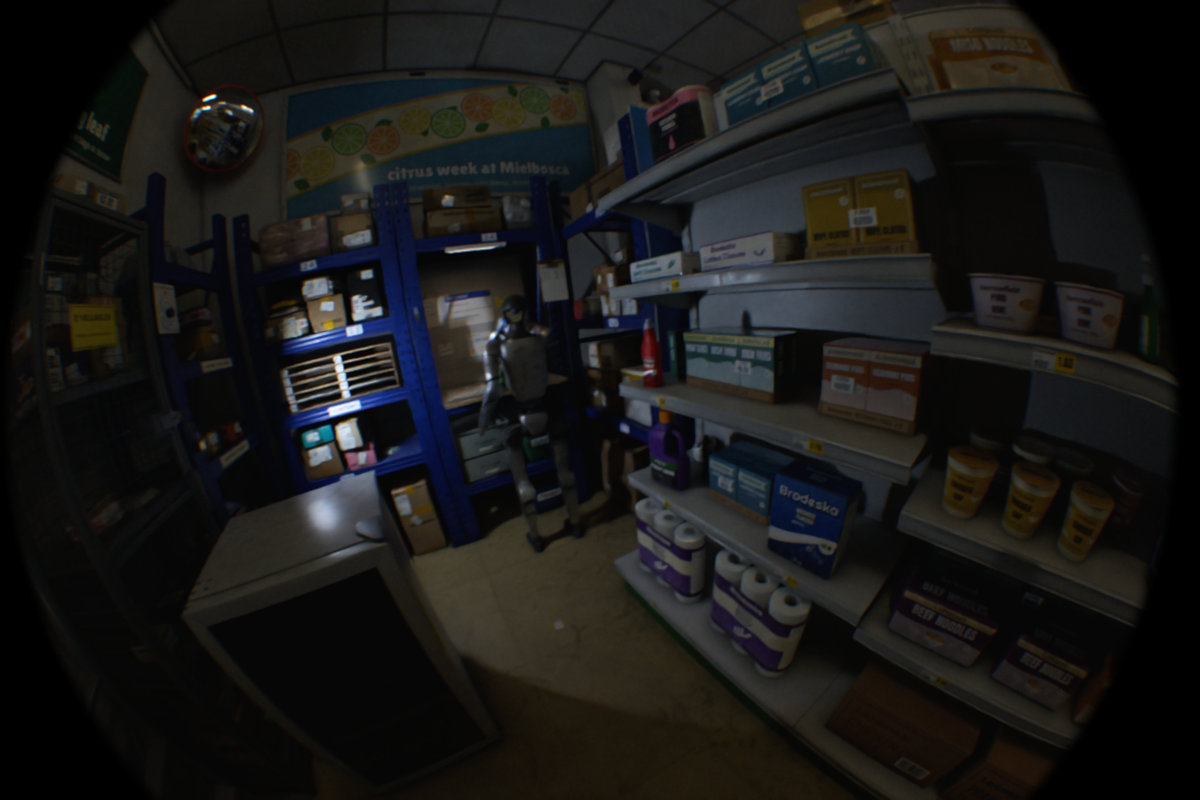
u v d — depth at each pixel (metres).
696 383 1.069
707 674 0.970
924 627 0.431
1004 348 0.272
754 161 0.735
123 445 0.543
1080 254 0.202
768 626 0.746
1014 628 0.278
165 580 0.584
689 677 0.974
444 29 1.198
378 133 1.524
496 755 0.752
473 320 2.107
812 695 0.672
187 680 0.323
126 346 0.434
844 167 0.646
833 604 0.611
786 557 0.762
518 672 1.069
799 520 0.712
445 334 2.042
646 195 1.004
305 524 0.633
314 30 0.805
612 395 1.863
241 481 1.411
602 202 1.030
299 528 0.616
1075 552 0.172
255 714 0.526
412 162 1.678
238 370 1.077
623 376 1.742
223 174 1.103
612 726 0.840
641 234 1.248
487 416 1.584
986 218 0.388
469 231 1.602
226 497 1.155
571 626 1.271
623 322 1.527
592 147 2.182
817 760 0.548
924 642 0.428
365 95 1.398
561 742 0.798
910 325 0.637
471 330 2.116
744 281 0.668
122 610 0.226
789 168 0.763
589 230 1.918
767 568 0.786
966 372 0.532
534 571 1.623
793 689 0.710
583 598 1.418
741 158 0.720
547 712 0.906
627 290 1.048
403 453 1.692
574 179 2.192
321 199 1.479
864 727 0.465
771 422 0.707
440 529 1.823
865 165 0.596
